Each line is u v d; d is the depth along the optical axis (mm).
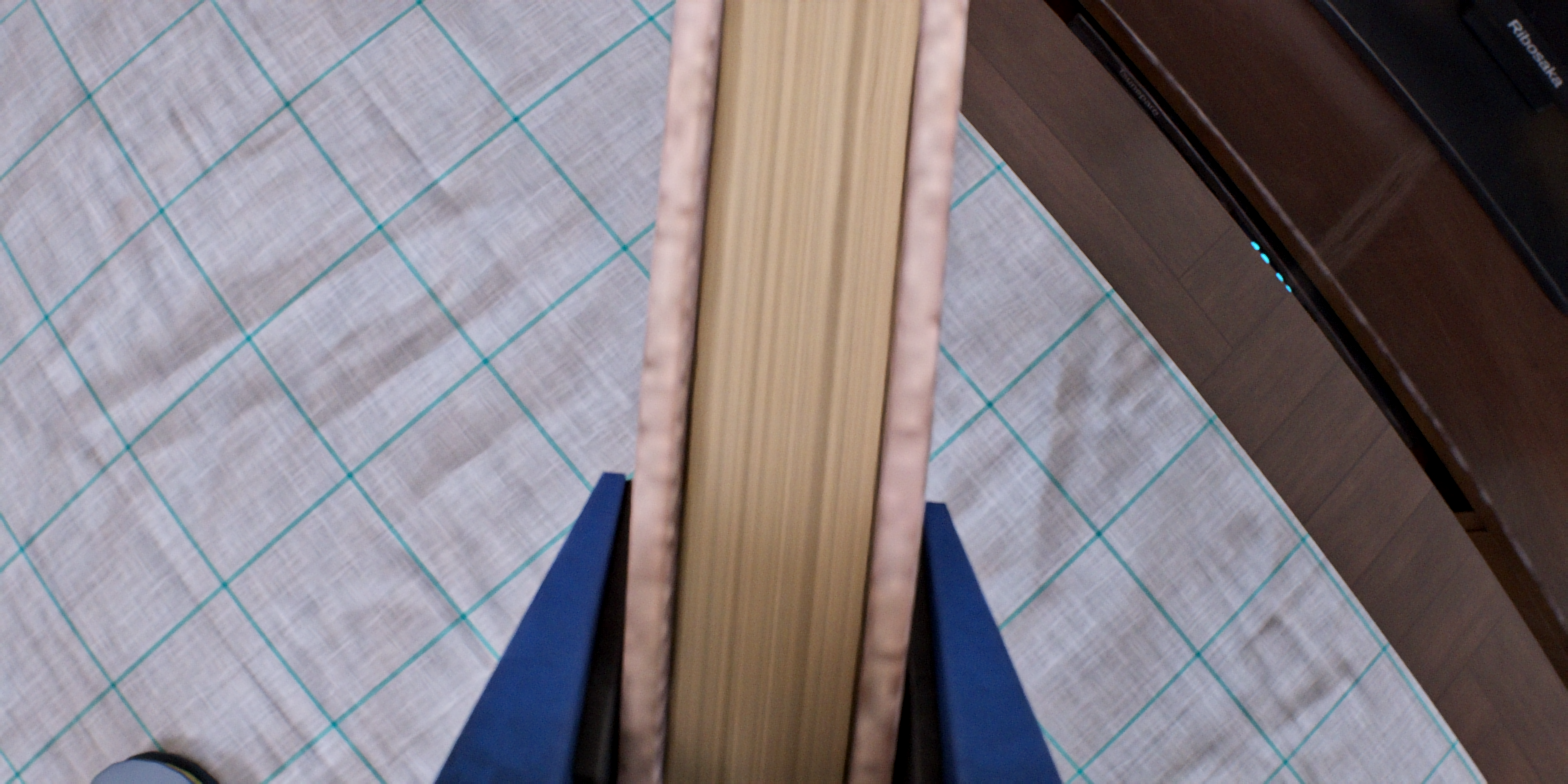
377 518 447
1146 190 510
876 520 85
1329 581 491
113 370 442
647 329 81
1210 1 778
